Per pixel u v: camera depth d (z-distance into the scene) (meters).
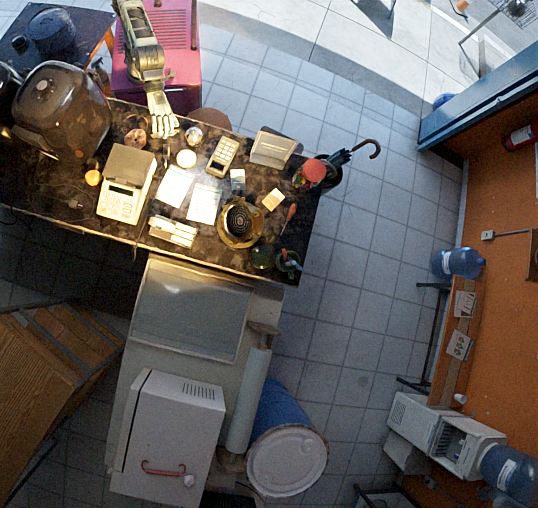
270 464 1.355
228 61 2.220
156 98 0.805
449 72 2.812
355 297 2.331
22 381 0.920
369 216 2.409
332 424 2.219
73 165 1.025
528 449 1.363
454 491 1.734
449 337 2.003
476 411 1.867
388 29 2.656
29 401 0.920
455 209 2.647
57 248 1.842
